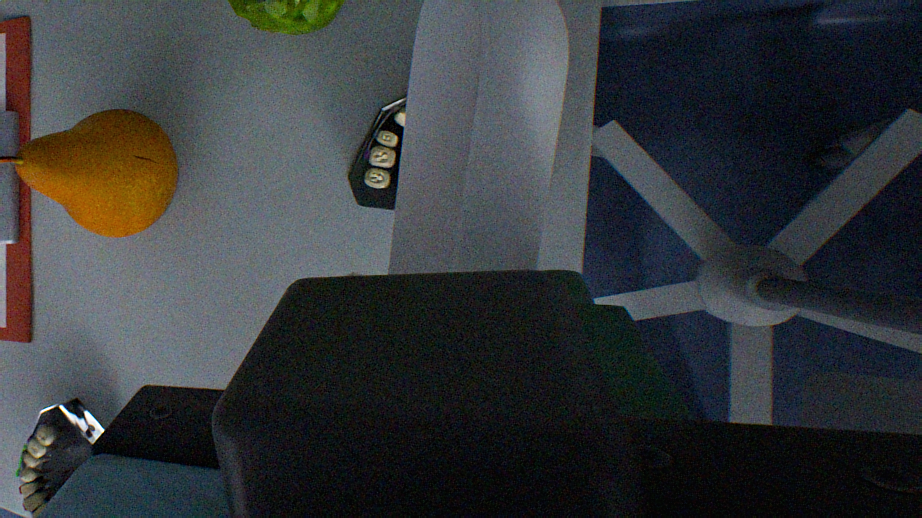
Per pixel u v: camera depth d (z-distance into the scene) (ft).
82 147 0.937
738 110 2.926
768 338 2.529
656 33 3.077
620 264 3.115
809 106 2.809
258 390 0.181
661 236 3.042
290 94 1.055
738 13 2.859
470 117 0.375
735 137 2.927
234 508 0.182
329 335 0.206
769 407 2.523
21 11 1.352
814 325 2.769
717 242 2.618
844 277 2.730
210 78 1.128
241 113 1.096
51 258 1.282
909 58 2.666
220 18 1.124
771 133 2.867
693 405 2.955
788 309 2.482
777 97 2.862
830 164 2.643
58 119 1.290
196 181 1.132
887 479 0.183
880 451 0.195
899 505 0.175
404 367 0.176
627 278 3.099
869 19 2.716
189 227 1.135
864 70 2.730
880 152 2.408
